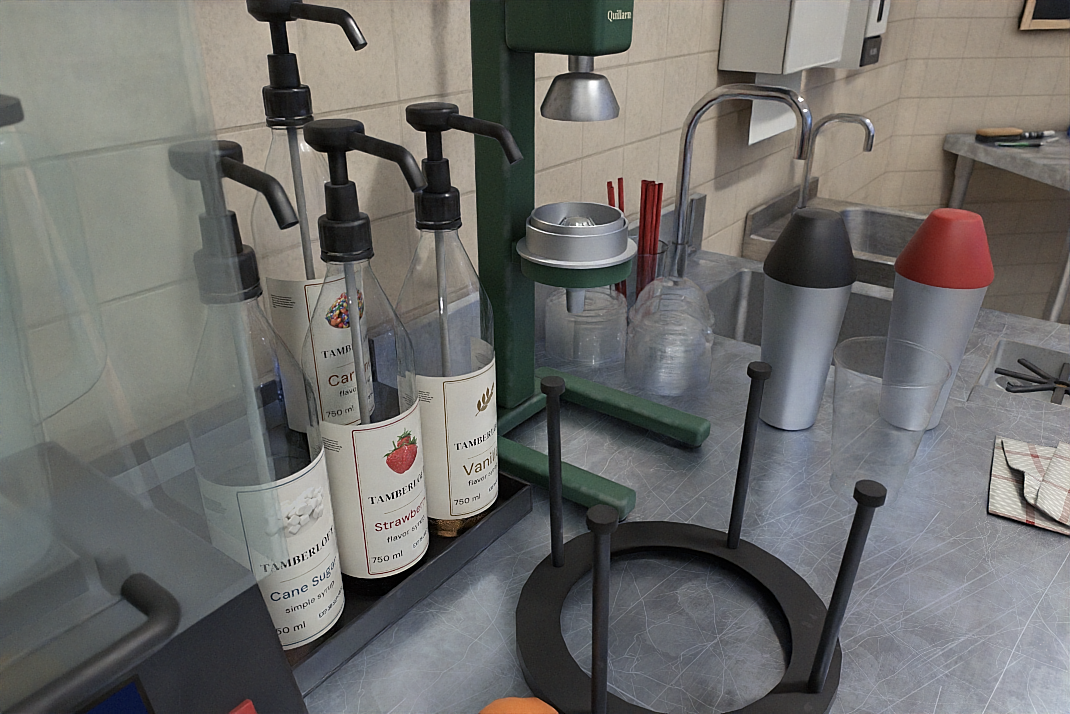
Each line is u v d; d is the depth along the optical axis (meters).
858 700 0.541
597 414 0.890
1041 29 2.338
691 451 0.822
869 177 2.322
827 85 1.804
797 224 0.777
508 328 0.796
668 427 0.827
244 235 0.678
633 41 1.095
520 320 0.805
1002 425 0.871
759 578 0.628
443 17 0.797
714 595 0.632
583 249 0.690
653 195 1.008
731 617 0.610
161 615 0.309
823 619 0.588
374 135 0.765
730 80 1.381
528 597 0.608
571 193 1.069
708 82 1.314
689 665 0.568
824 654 0.512
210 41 0.609
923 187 2.503
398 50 0.762
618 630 0.598
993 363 1.092
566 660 0.552
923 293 0.788
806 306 0.784
